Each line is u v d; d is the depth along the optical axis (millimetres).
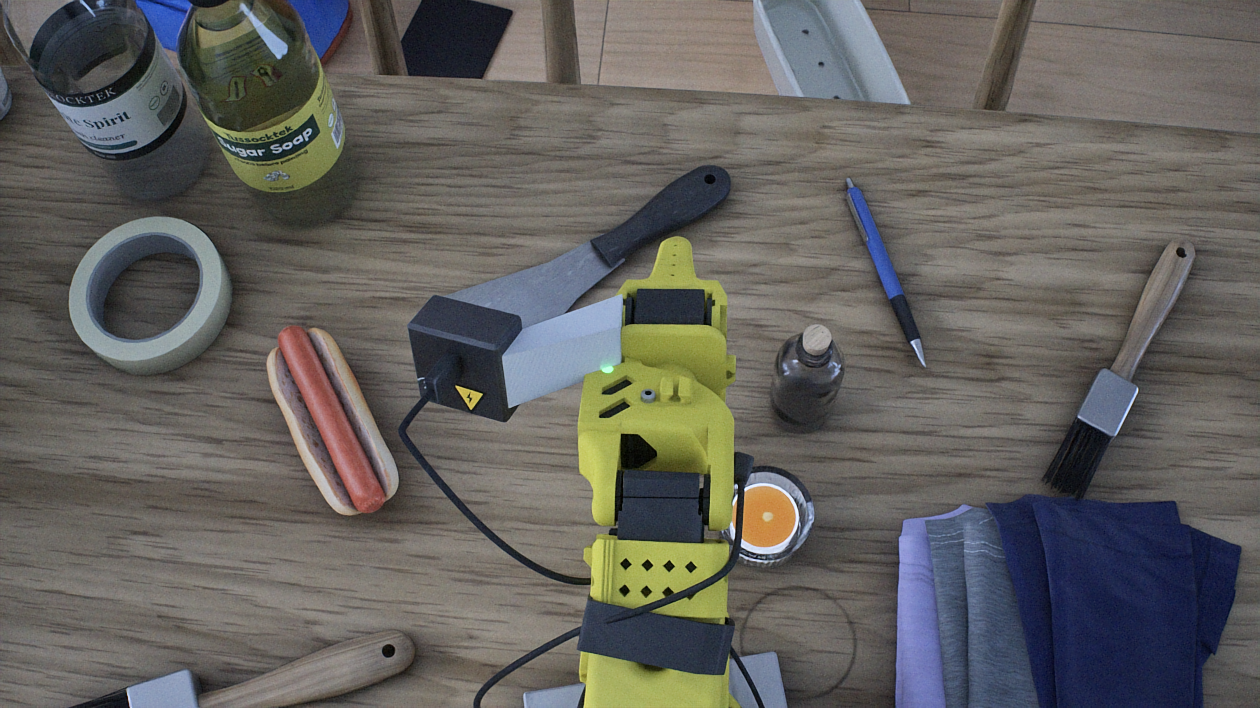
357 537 756
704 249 827
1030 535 713
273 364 764
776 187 845
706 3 1842
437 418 786
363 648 714
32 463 781
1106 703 674
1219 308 799
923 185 842
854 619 727
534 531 755
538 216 841
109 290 830
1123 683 682
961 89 1768
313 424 767
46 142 881
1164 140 851
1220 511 744
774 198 841
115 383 802
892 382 786
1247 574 728
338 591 743
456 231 839
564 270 817
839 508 754
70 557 756
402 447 779
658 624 479
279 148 750
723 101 874
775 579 738
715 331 532
